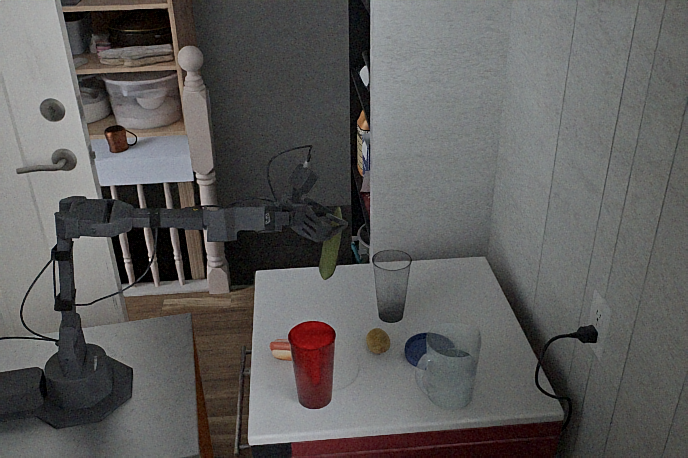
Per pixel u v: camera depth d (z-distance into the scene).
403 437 1.242
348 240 5.090
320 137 4.667
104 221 1.281
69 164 1.839
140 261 5.024
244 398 2.516
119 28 3.029
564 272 1.337
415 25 1.566
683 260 0.918
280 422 1.238
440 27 1.573
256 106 4.521
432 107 1.666
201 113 2.689
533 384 1.313
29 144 1.814
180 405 1.425
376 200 1.778
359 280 1.637
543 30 1.372
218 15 4.216
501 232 1.748
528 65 1.470
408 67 1.612
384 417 1.244
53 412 1.401
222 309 3.003
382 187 1.761
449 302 1.552
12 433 1.364
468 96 1.661
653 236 0.992
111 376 1.467
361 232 2.552
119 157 2.808
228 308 3.009
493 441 1.270
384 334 1.391
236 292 3.116
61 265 1.291
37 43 1.689
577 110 1.231
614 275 1.124
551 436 1.278
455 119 1.687
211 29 4.253
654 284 0.997
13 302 2.062
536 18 1.407
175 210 1.314
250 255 5.080
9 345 1.608
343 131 4.661
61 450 1.323
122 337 1.627
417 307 1.538
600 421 1.210
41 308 2.081
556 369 1.410
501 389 1.302
